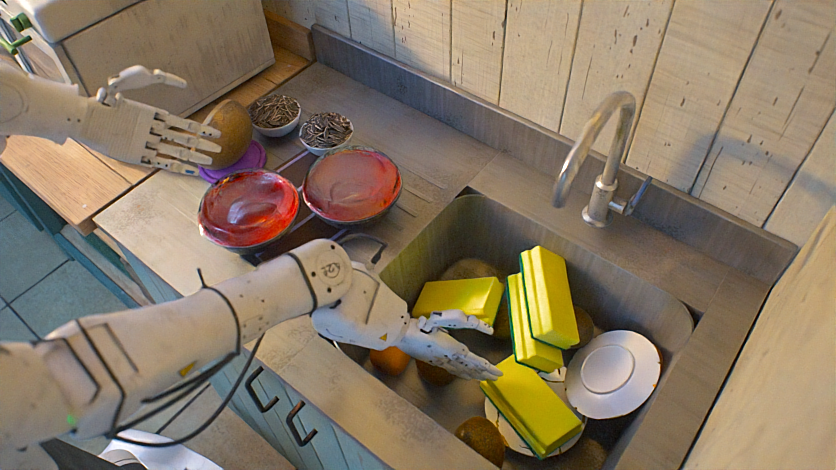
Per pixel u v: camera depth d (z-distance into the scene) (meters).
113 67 1.035
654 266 0.960
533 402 0.925
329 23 1.248
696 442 0.782
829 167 0.766
